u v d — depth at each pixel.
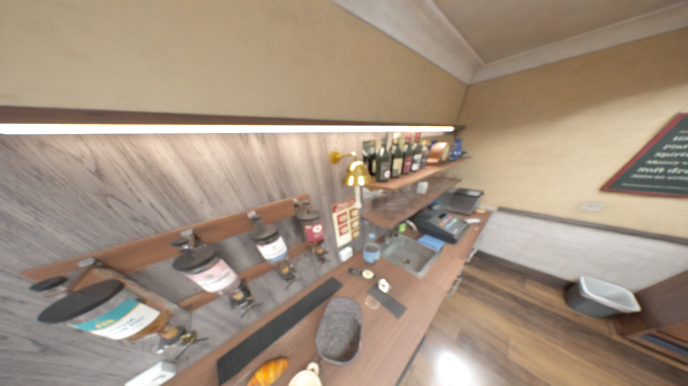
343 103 0.611
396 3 0.542
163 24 0.294
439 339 1.176
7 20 0.216
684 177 0.867
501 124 1.273
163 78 0.318
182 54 0.321
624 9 0.688
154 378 0.489
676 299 0.948
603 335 1.126
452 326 1.250
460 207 1.528
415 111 0.958
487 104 1.277
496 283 1.577
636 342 1.077
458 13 0.636
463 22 0.689
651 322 0.992
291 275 0.583
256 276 0.614
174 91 0.333
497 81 1.185
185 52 0.323
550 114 1.086
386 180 0.777
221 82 0.373
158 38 0.296
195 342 0.449
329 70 0.525
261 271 0.620
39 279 0.289
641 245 1.069
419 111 0.987
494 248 1.746
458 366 1.031
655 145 0.883
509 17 0.681
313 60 0.482
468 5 0.600
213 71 0.358
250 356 0.597
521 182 1.346
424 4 0.569
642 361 0.990
